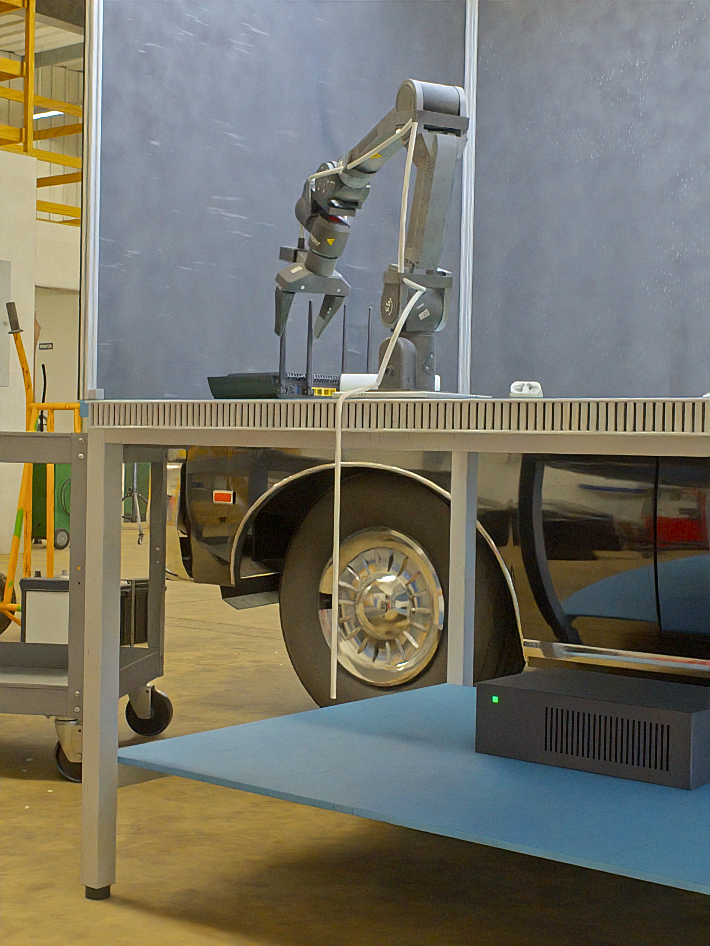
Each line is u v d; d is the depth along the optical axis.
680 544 3.063
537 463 3.279
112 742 2.408
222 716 4.022
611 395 3.038
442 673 3.539
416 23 3.101
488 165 3.225
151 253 2.518
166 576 4.075
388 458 3.535
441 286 2.068
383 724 2.737
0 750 3.528
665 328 2.966
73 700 3.176
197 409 2.189
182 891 2.453
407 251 2.061
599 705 2.351
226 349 2.673
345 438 2.061
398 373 2.038
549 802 2.160
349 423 2.005
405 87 2.033
